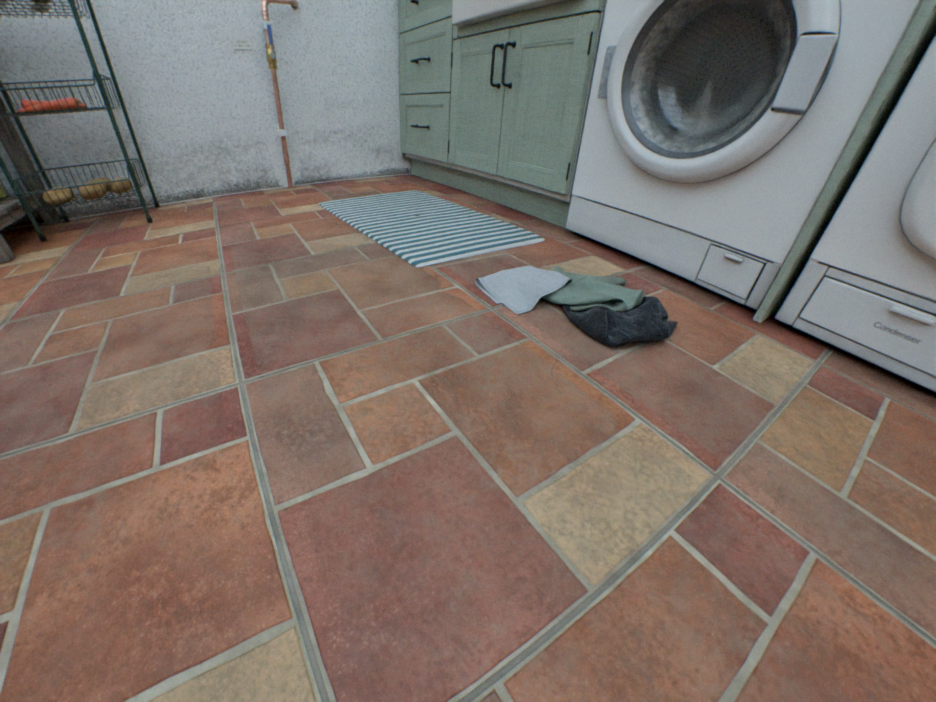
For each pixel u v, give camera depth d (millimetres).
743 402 488
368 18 1423
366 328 618
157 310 653
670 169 738
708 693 222
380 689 226
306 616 264
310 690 223
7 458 357
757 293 700
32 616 238
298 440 414
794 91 511
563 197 1077
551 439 429
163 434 406
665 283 834
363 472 384
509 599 281
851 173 536
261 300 692
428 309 677
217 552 299
